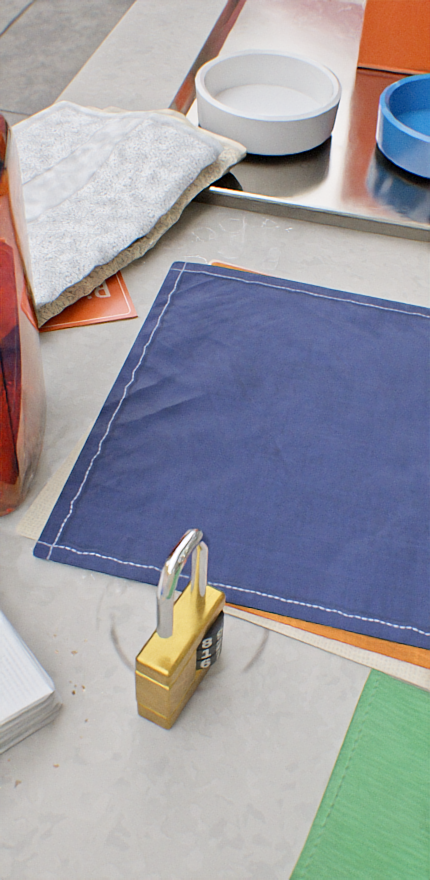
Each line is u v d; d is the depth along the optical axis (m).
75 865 0.361
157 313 0.573
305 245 0.630
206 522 0.468
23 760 0.387
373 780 0.377
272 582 0.446
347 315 0.579
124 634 0.428
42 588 0.442
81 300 0.578
